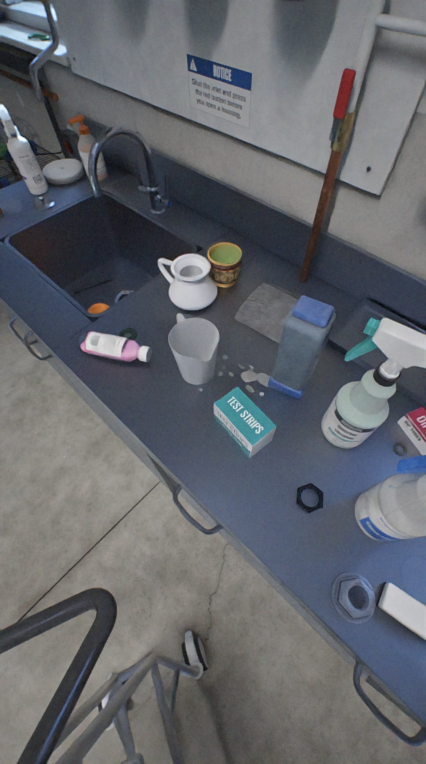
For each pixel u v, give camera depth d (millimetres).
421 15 450
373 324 419
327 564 533
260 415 599
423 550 544
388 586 498
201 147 898
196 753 1030
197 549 1339
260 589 1265
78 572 1294
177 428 661
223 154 863
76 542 1351
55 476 1496
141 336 786
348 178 664
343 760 1022
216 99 751
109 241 1278
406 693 450
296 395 681
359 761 1020
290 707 1087
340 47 535
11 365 1824
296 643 1176
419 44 471
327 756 1027
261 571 1203
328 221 779
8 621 1209
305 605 506
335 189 716
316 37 548
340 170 664
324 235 794
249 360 749
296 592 513
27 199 1110
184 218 1043
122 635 1188
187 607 1234
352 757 1025
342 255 796
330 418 600
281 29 575
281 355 604
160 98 862
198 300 801
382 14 452
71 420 1645
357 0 485
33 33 1118
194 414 678
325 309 520
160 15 713
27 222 1038
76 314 825
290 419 671
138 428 661
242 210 926
